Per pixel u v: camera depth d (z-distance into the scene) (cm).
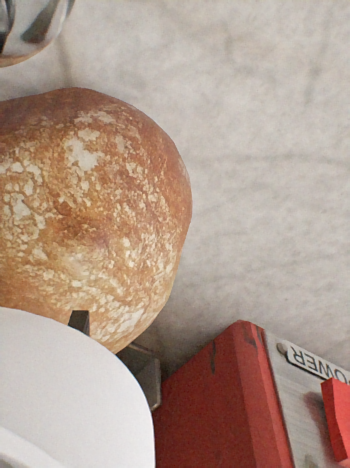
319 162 22.5
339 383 24.5
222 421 23.1
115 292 18.0
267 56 19.6
